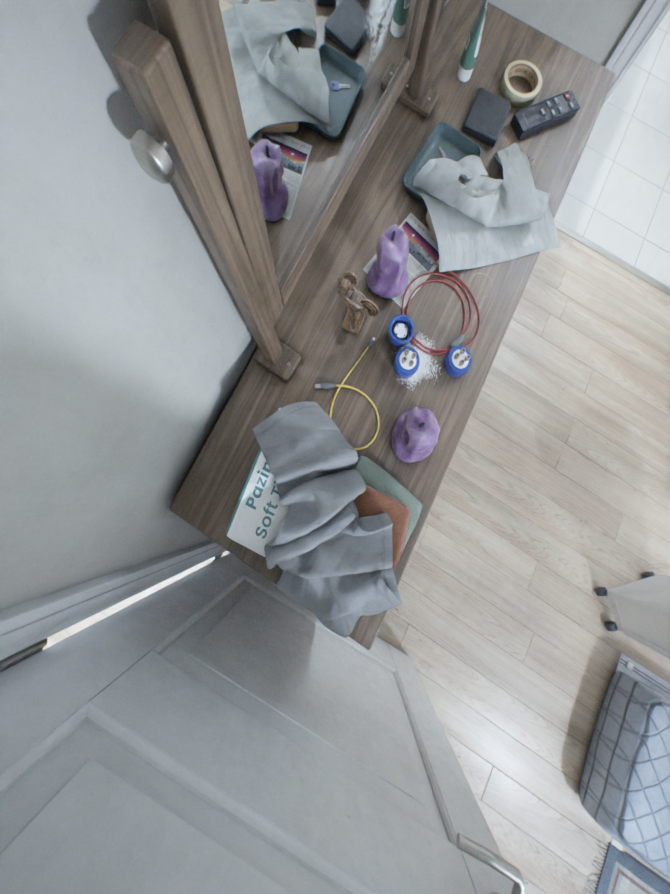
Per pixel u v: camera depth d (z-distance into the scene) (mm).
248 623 922
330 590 608
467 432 1584
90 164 284
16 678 439
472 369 722
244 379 704
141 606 725
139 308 401
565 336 1672
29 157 245
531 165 803
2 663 432
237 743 536
